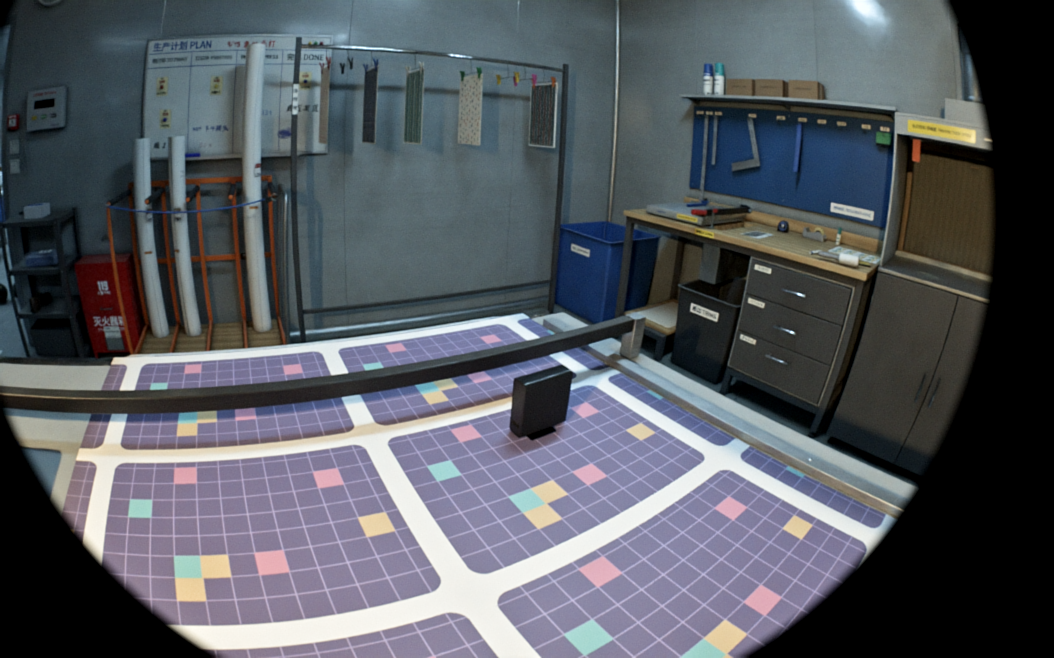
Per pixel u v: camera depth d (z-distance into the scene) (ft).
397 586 1.083
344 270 9.367
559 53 10.932
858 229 6.358
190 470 1.421
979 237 3.693
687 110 9.988
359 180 9.198
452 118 9.923
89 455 1.247
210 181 7.500
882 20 5.271
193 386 2.055
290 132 8.301
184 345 6.827
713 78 9.204
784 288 6.025
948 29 3.983
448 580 1.130
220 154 7.697
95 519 0.927
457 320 10.485
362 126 8.625
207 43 7.145
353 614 0.935
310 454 1.721
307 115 8.405
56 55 5.498
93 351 6.568
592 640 0.858
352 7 8.416
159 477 1.311
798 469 1.487
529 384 1.914
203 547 1.043
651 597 1.000
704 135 9.451
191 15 6.883
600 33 11.441
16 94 5.106
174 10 6.679
